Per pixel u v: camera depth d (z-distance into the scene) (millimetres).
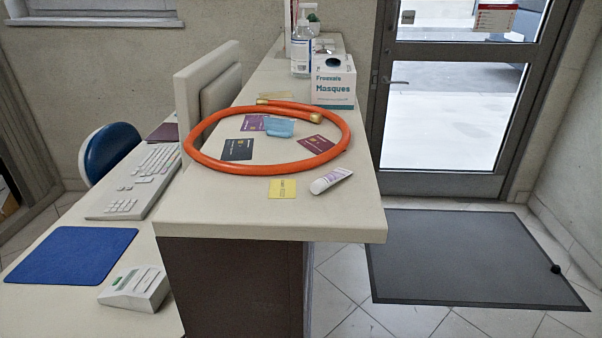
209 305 514
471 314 1499
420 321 1468
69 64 1864
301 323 528
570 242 1807
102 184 1095
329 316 1488
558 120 1909
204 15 1702
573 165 1811
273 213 443
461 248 1845
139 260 811
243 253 453
